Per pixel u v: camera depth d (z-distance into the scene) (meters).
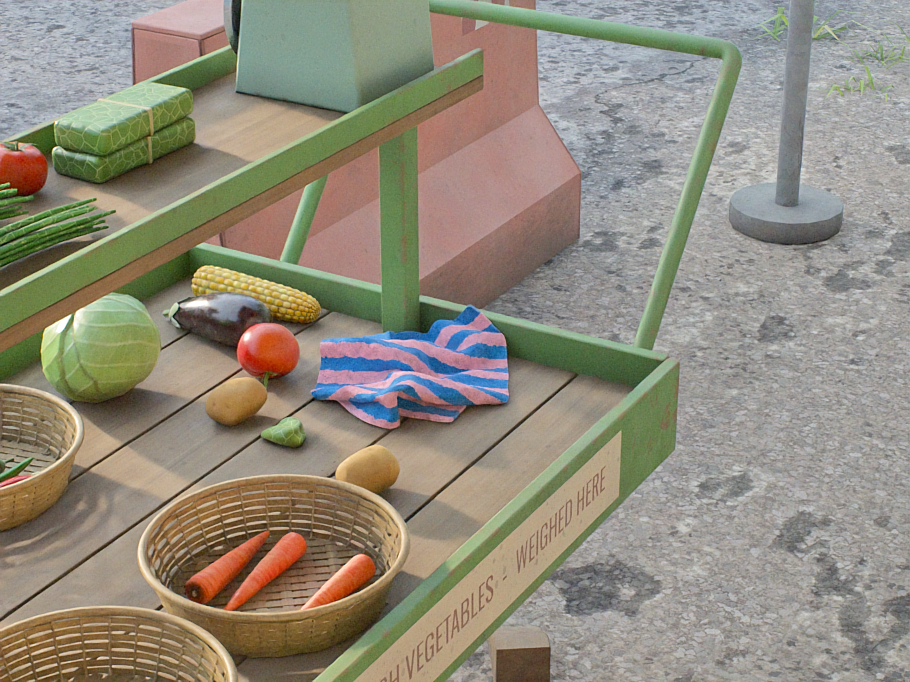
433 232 3.765
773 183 4.454
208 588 1.811
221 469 2.072
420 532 1.952
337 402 2.215
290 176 1.843
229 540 1.926
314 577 1.868
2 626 1.799
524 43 4.100
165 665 1.710
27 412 2.114
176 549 1.878
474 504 2.003
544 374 2.280
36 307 1.556
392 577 1.767
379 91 2.026
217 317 2.312
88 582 1.868
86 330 2.141
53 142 1.907
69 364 2.148
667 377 2.185
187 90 1.914
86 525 1.966
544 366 2.299
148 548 1.831
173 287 2.516
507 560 1.904
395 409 2.143
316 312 2.394
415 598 1.760
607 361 2.255
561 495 1.988
